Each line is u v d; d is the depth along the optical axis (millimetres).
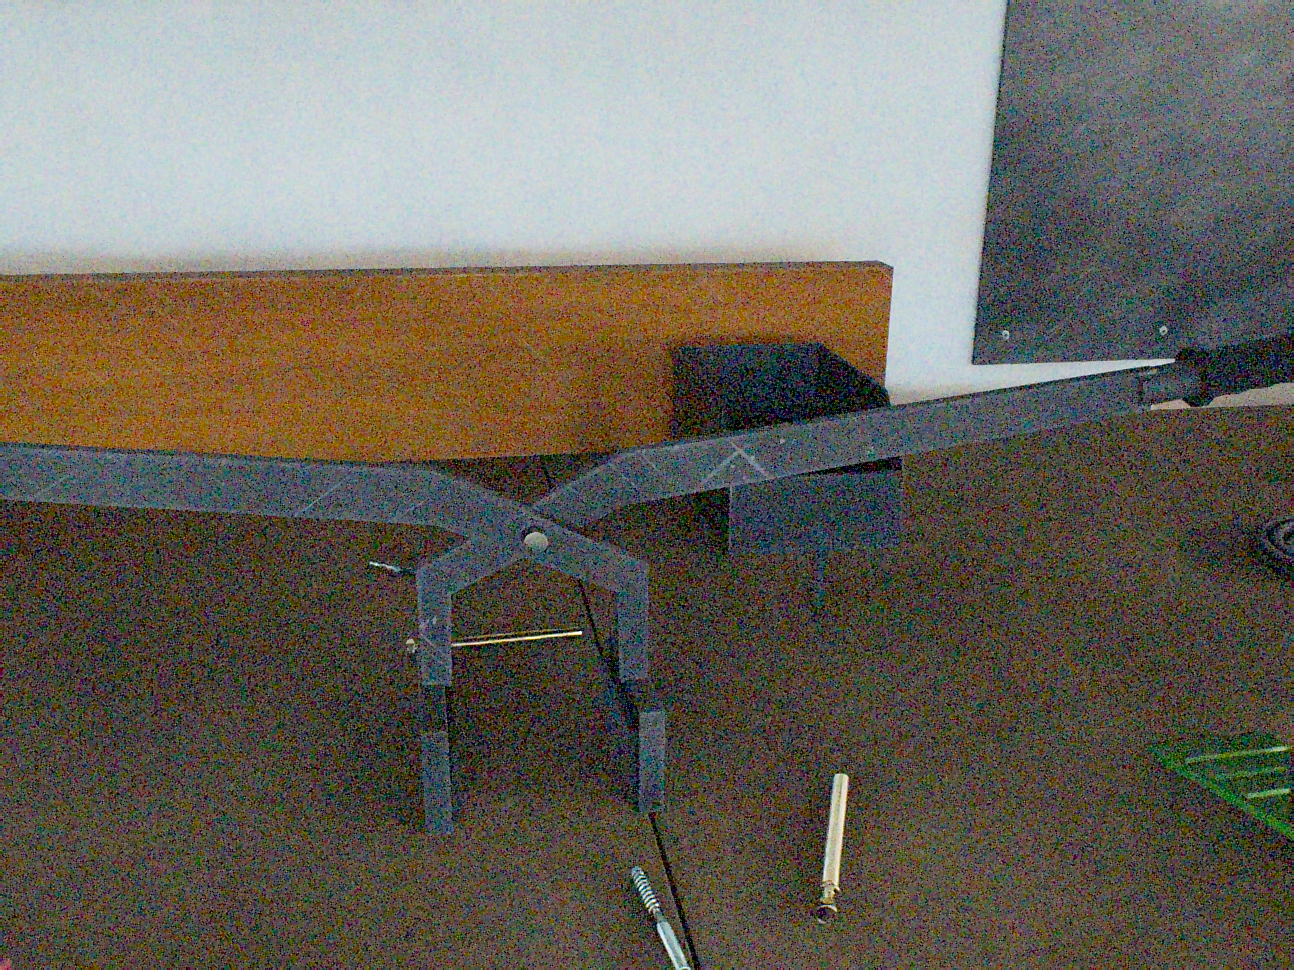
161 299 1146
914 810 668
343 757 712
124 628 869
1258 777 673
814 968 550
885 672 820
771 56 1450
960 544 1042
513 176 1441
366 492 613
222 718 752
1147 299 1633
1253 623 900
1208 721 763
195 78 1346
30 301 1125
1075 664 834
